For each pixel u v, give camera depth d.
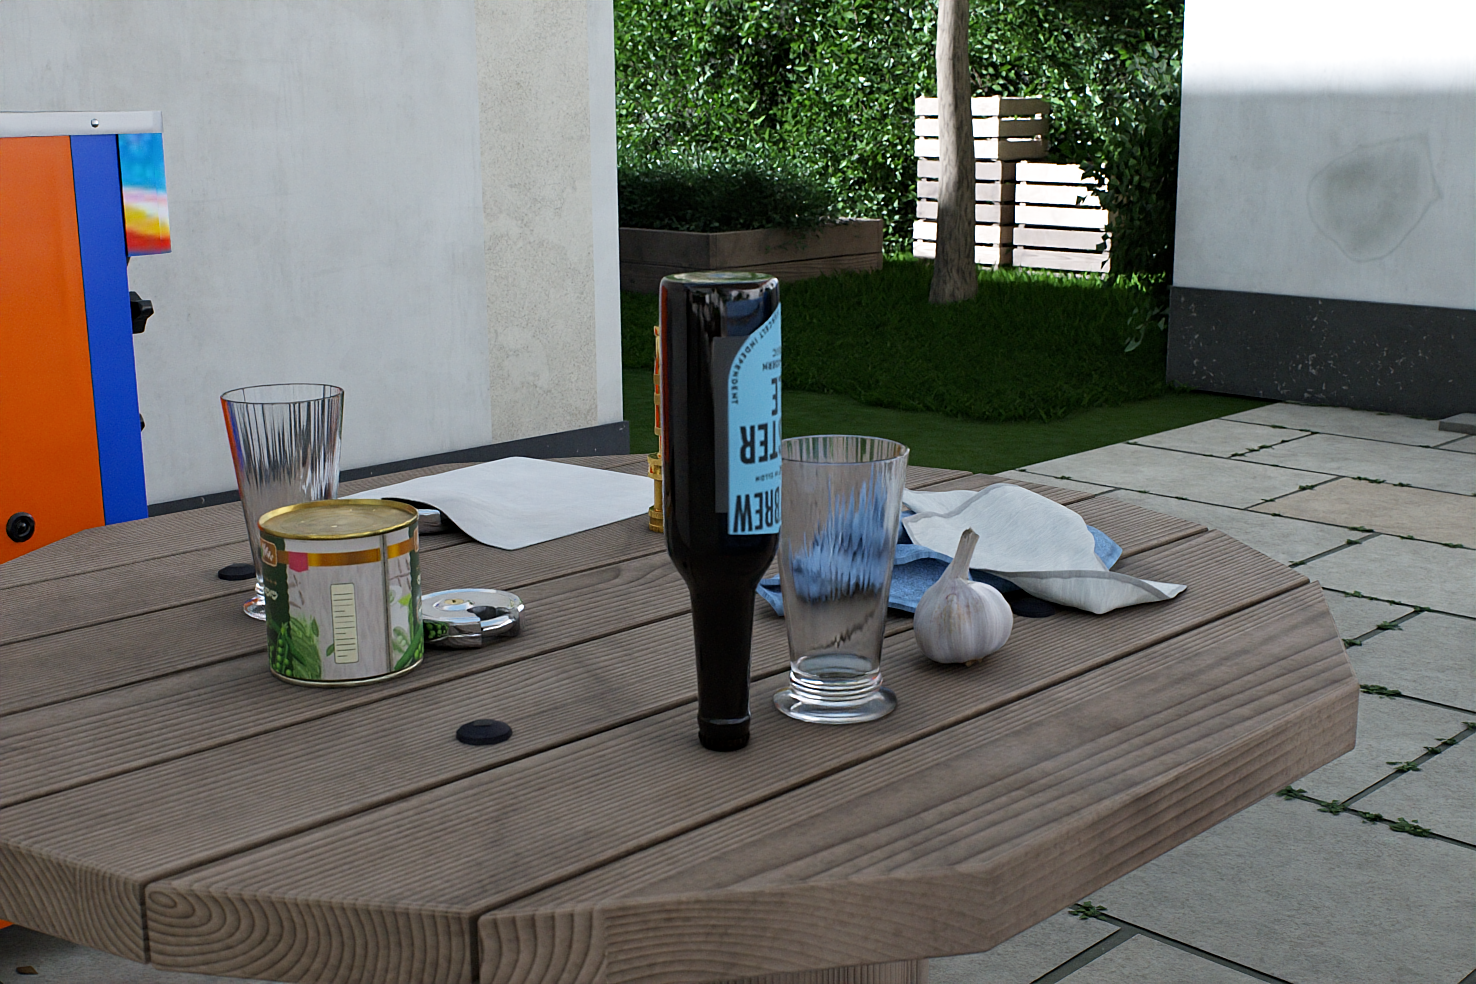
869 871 0.718
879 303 7.122
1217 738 0.861
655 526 1.276
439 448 2.980
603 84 3.108
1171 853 2.053
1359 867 2.011
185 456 2.654
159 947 0.719
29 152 1.669
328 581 0.932
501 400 3.056
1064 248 7.921
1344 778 2.271
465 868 0.724
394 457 2.918
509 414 3.073
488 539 1.250
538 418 3.120
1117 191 5.155
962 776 0.816
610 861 0.737
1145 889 1.961
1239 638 1.017
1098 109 7.826
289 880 0.714
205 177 2.608
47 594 1.131
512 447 3.079
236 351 2.687
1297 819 2.145
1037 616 1.060
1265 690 0.929
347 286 2.806
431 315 2.927
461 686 0.947
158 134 1.772
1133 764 0.829
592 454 3.211
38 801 0.797
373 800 0.797
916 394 5.115
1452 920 1.881
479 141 2.942
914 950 0.724
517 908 0.688
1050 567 1.109
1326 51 4.779
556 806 0.786
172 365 2.617
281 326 2.734
